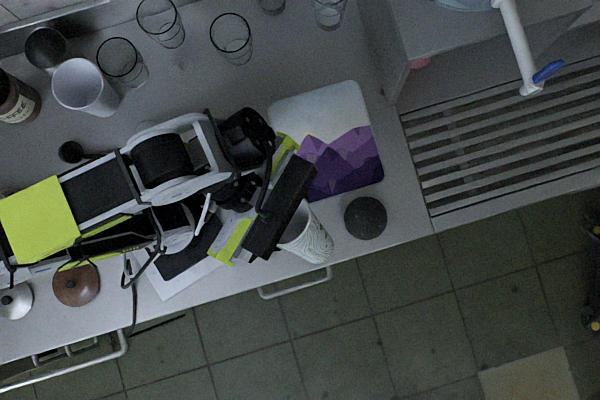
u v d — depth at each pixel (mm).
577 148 1076
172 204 841
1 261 562
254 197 651
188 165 562
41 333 1001
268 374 1845
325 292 1860
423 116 1028
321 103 1021
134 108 1025
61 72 929
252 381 1843
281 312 1857
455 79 1026
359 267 1867
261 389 1842
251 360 1847
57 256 669
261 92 1026
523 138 1021
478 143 1026
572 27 859
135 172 1018
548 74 675
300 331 1852
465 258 1865
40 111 1025
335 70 1028
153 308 1003
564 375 1840
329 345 1849
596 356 1845
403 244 1869
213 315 1857
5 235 565
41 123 1024
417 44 775
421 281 1861
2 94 993
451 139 1033
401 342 1849
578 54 1028
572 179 1015
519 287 1859
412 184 1015
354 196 1014
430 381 1842
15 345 1000
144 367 1847
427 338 1850
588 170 1017
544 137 1021
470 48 1030
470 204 1024
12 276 556
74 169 559
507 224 1871
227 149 564
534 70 717
